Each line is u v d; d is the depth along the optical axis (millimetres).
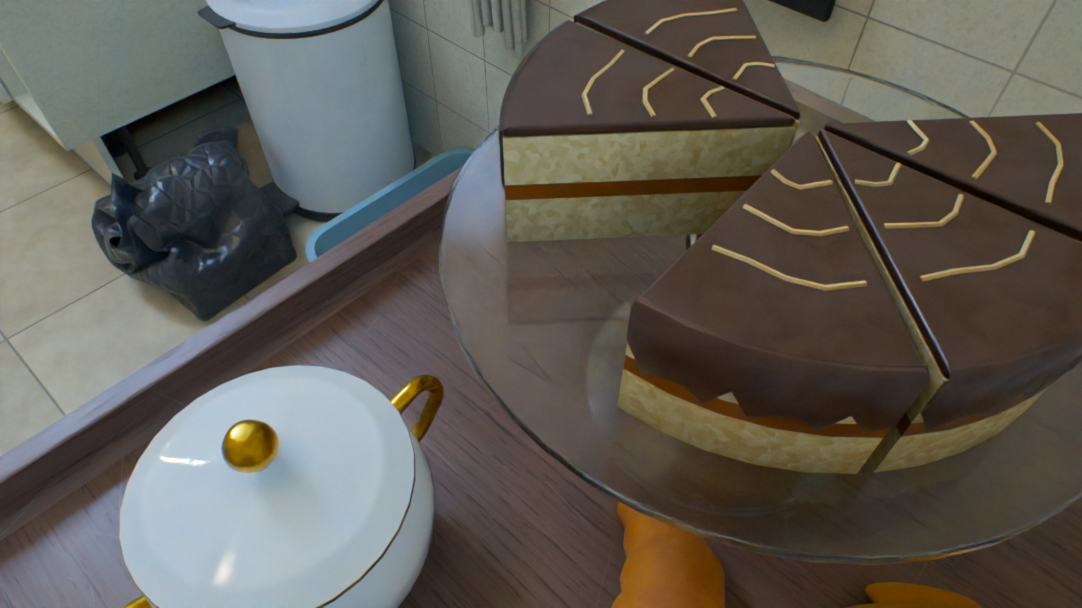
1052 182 220
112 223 1272
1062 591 280
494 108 1315
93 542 290
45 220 1432
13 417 1150
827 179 222
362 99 1257
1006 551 290
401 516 223
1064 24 650
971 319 187
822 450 207
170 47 1365
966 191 223
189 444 231
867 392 181
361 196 1396
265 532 212
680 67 266
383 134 1338
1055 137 235
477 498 302
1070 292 193
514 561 286
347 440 232
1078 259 201
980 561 287
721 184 262
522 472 310
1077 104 678
